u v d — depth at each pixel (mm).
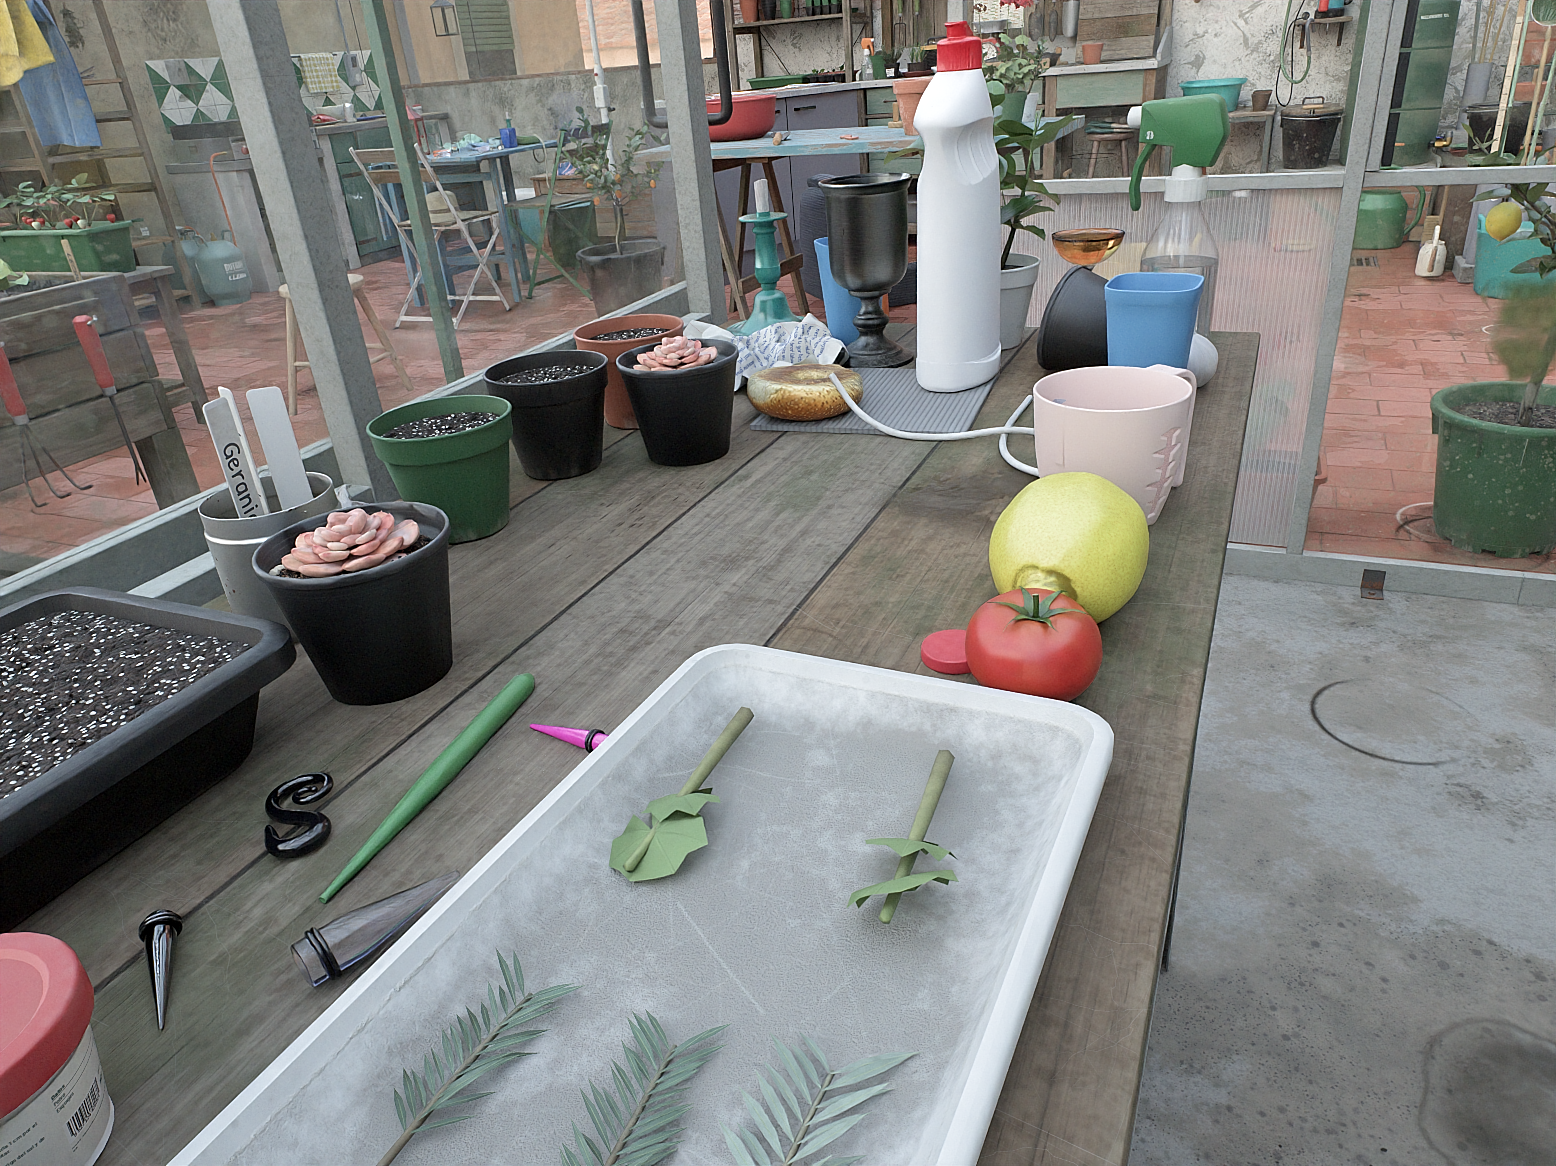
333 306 736
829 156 5622
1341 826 1533
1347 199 1862
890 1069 306
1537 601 2028
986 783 419
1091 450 587
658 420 755
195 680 441
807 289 5117
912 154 3700
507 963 352
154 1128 309
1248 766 1671
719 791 428
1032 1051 310
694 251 1207
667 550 646
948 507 669
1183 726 446
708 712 470
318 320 736
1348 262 1904
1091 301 856
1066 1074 302
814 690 466
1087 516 487
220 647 466
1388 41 1734
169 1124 310
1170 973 1321
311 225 712
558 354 800
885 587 580
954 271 824
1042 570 486
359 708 509
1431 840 1494
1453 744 1681
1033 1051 310
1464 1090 1150
